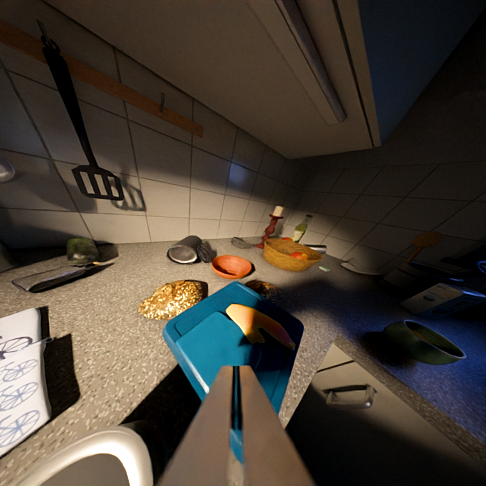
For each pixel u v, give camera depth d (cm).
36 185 27.2
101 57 22.6
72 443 6.2
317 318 27.2
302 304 30.5
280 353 10.9
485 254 45.0
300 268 43.9
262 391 5.7
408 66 22.8
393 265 55.1
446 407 16.7
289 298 31.7
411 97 29.3
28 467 9.2
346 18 14.6
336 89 22.7
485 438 14.7
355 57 17.9
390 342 23.5
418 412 17.8
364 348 22.6
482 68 36.2
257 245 65.0
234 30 17.3
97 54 22.2
